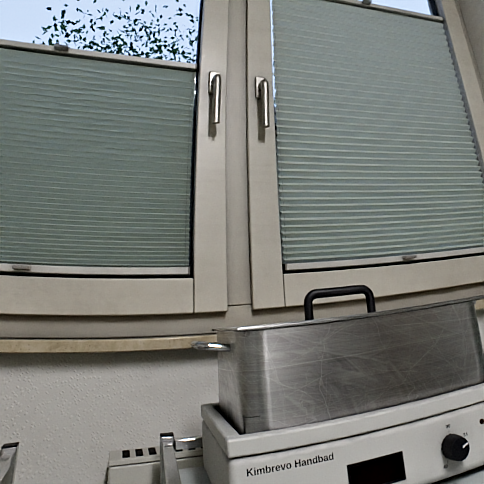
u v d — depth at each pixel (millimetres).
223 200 1022
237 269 975
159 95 1108
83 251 848
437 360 488
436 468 405
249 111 1169
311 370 436
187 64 1166
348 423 403
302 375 430
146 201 963
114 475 533
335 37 1448
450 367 488
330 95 1320
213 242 963
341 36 1458
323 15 1473
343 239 1111
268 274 977
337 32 1465
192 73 1168
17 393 600
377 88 1413
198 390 722
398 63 1510
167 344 712
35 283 768
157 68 1129
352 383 443
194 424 689
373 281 1072
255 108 1181
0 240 794
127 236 912
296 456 371
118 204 931
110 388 665
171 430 669
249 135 1135
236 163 1104
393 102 1410
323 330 463
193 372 735
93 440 613
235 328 435
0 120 894
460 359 497
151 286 862
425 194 1293
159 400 688
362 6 1574
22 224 821
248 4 1346
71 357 664
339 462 380
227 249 989
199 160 1045
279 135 1187
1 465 422
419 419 432
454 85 1571
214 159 1063
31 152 897
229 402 458
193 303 882
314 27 1431
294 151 1182
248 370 422
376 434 407
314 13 1459
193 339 734
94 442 612
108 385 666
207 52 1203
